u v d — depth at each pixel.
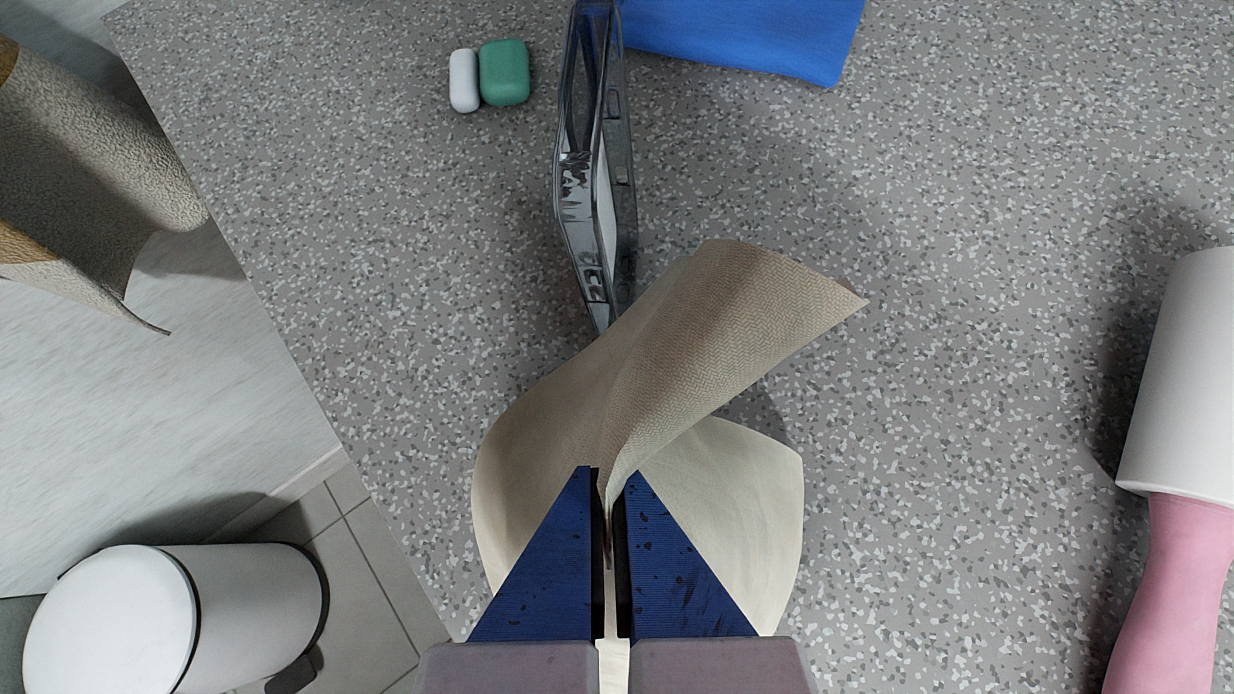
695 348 0.093
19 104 0.363
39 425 0.665
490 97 0.337
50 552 0.861
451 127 0.349
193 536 1.088
